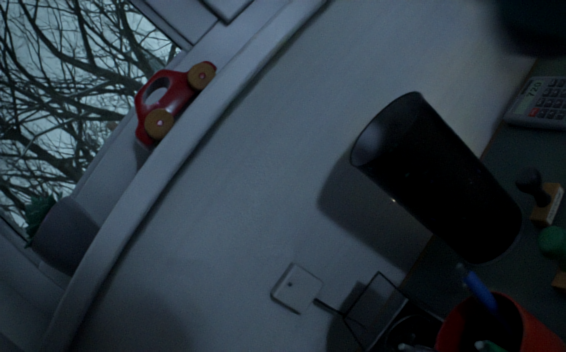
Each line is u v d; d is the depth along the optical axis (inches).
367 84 18.45
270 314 16.43
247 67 13.36
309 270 17.39
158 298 13.69
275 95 16.09
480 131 22.62
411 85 19.81
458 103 21.58
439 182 13.38
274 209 16.38
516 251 15.40
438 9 20.50
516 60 24.15
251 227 15.86
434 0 20.32
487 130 22.93
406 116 15.89
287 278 16.06
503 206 15.15
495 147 21.61
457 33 21.31
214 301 15.03
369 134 15.93
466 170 13.88
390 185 13.58
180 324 14.19
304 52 16.64
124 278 12.89
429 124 12.94
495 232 15.01
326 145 17.53
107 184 15.51
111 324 12.48
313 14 16.25
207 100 12.67
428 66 20.33
